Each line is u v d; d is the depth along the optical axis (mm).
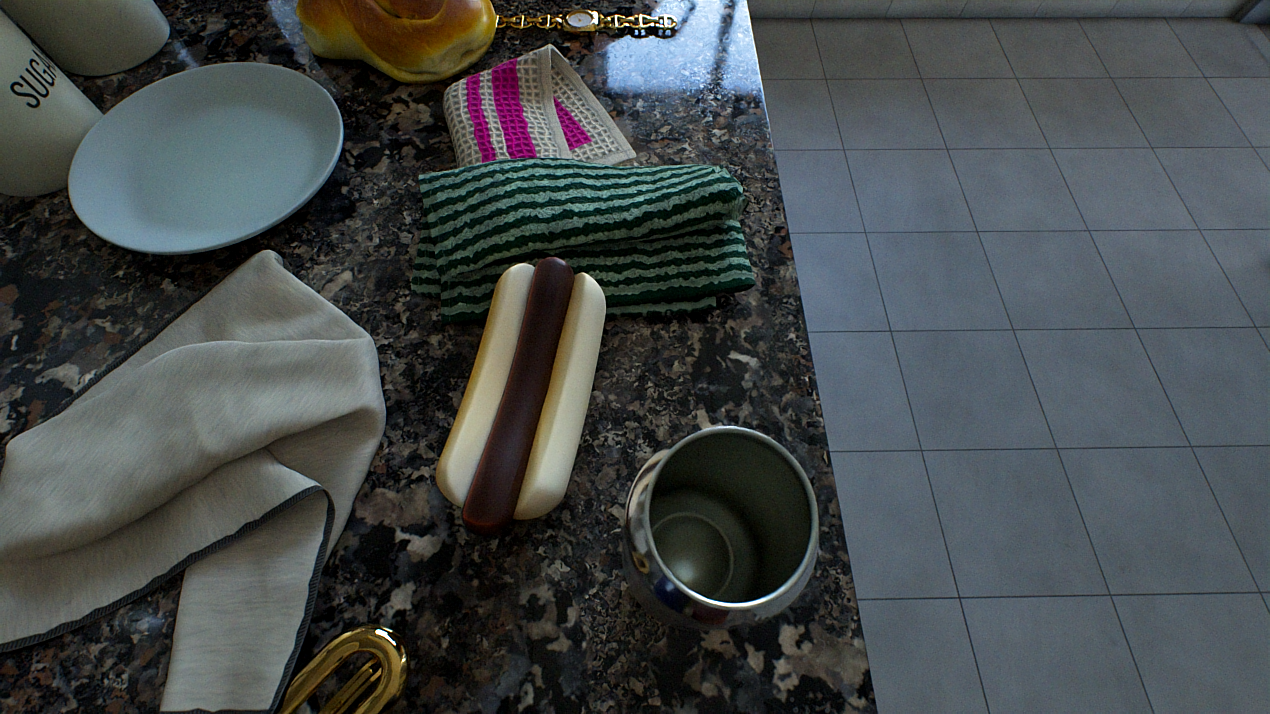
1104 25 1859
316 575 264
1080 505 1172
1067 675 1036
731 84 429
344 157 394
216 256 356
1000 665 1043
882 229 1483
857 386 1286
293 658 244
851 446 1224
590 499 292
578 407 277
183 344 326
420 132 405
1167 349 1334
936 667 1040
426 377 321
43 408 311
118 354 326
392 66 415
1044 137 1634
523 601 270
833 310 1373
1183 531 1151
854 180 1556
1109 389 1288
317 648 261
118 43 415
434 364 325
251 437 277
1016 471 1203
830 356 1319
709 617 173
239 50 442
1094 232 1484
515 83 390
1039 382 1294
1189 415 1261
